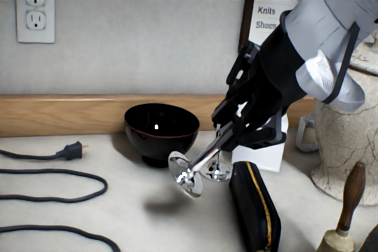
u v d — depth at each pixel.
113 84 0.915
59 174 0.759
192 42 0.942
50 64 0.857
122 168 0.805
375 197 0.810
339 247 0.588
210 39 0.954
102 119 0.903
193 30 0.933
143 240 0.635
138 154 0.860
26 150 0.816
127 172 0.795
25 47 0.830
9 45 0.819
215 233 0.672
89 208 0.685
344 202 0.580
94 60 0.883
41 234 0.618
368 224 0.750
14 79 0.844
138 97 0.922
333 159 0.792
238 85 0.547
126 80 0.922
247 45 0.555
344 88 0.432
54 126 0.873
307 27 0.440
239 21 0.962
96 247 0.609
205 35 0.946
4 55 0.822
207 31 0.945
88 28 0.857
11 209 0.658
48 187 0.721
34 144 0.840
